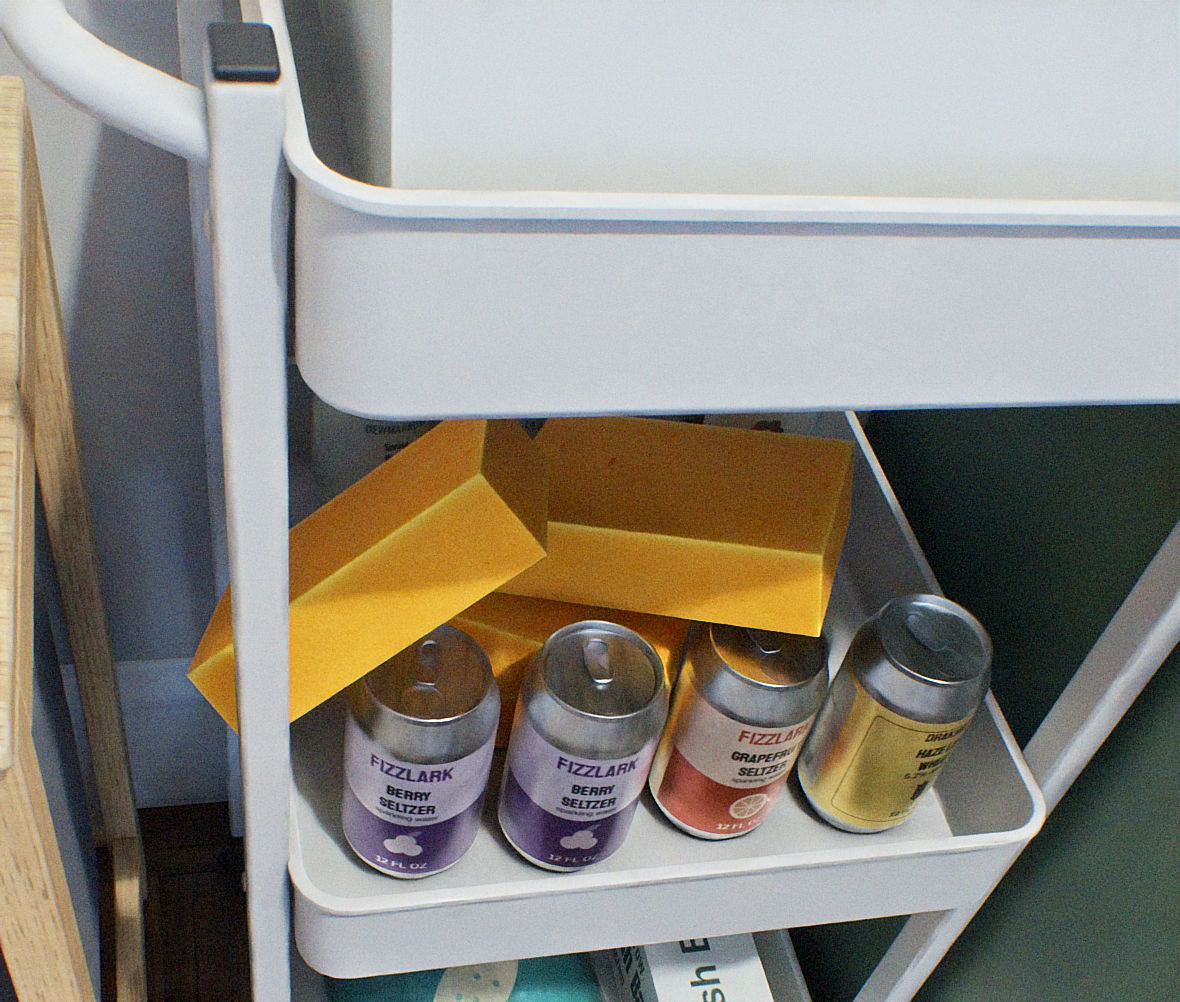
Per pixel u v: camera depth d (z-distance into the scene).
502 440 0.572
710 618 0.619
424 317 0.354
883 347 0.394
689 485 0.631
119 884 0.986
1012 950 0.759
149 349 0.812
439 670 0.587
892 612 0.650
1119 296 0.396
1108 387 0.425
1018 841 0.648
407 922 0.598
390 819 0.615
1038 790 0.666
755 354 0.386
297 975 0.976
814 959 1.014
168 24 0.670
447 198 0.328
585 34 0.333
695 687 0.627
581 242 0.346
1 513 0.445
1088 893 0.688
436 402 0.377
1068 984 0.711
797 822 0.718
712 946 0.943
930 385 0.409
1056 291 0.390
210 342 0.703
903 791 0.679
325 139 0.456
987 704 0.696
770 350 0.386
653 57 0.341
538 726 0.597
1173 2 0.356
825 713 0.683
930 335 0.394
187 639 1.012
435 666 0.588
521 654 0.662
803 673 0.619
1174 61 0.371
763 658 0.620
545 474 0.602
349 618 0.549
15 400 0.479
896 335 0.391
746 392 0.397
